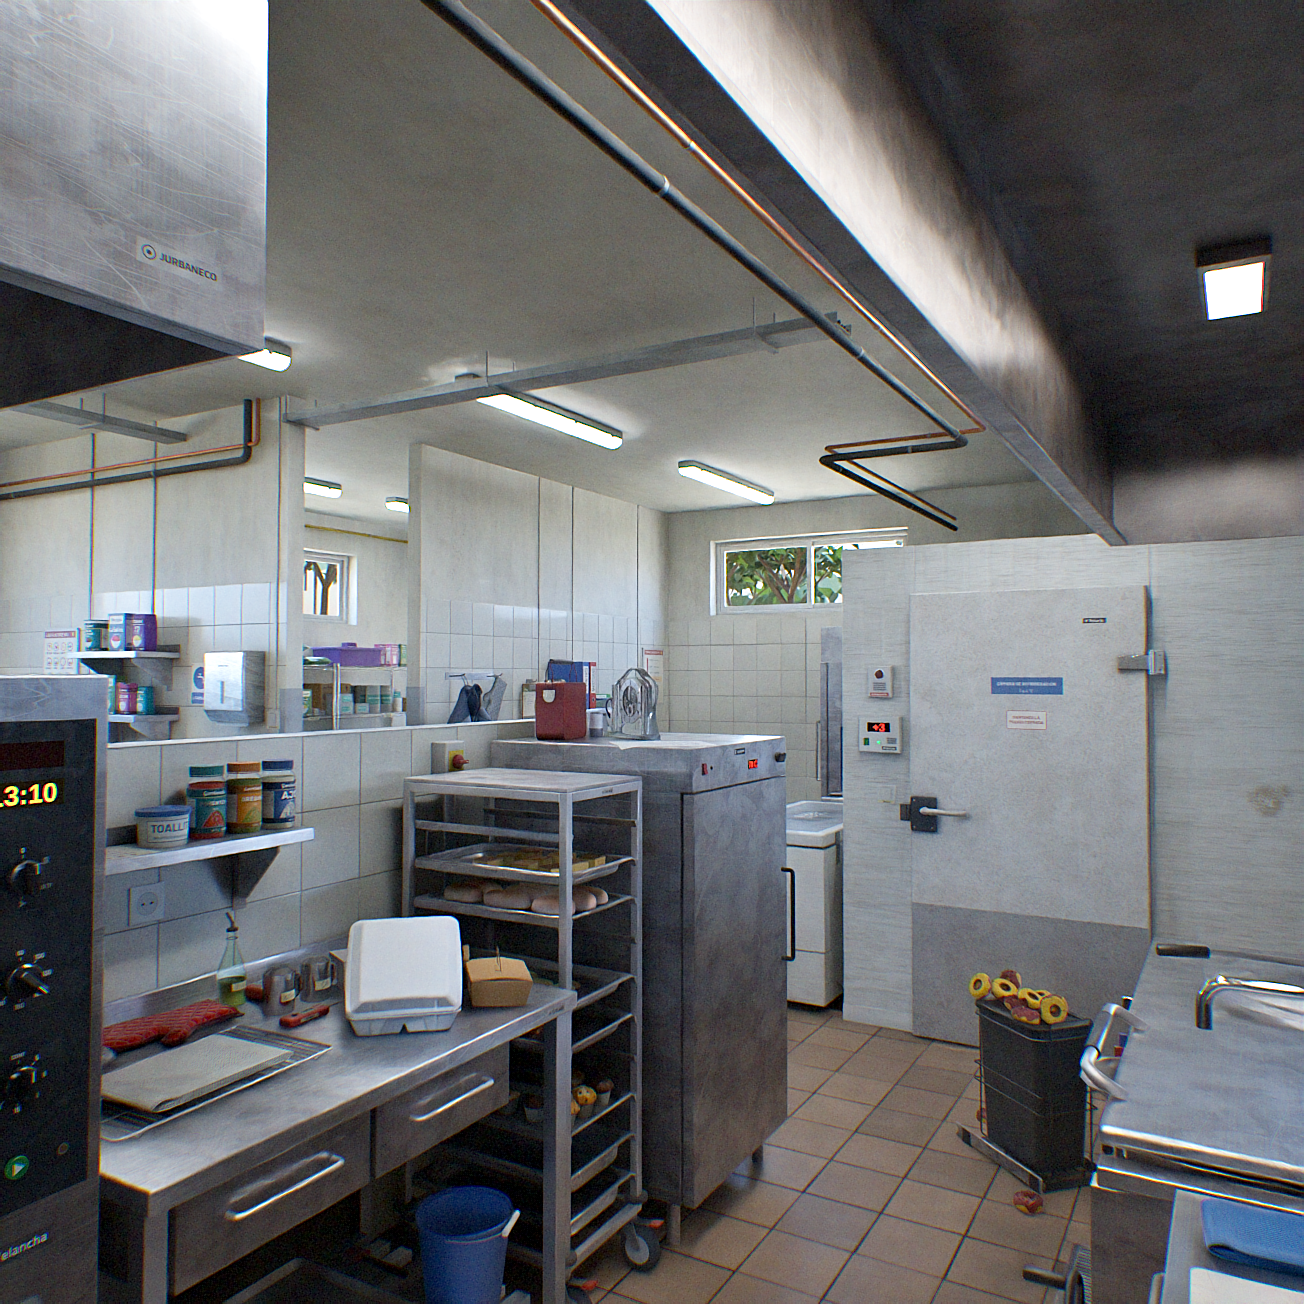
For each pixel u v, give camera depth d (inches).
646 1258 112.48
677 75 26.49
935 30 48.96
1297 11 47.65
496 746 131.17
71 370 63.57
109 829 87.35
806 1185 132.39
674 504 315.50
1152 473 119.62
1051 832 175.48
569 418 204.40
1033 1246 118.47
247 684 191.06
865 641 196.04
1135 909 168.72
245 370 178.03
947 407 201.74
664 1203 127.84
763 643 316.01
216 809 91.22
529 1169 105.66
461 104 95.22
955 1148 142.85
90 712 55.28
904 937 190.85
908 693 191.64
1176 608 169.76
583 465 257.43
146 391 191.34
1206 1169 62.18
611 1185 114.56
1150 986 99.63
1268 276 75.93
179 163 51.10
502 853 116.25
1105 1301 62.57
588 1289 109.97
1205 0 46.85
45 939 53.02
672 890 117.88
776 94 34.16
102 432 223.15
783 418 210.39
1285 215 68.57
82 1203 54.59
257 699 192.95
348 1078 76.47
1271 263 73.90
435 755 122.07
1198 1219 56.89
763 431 221.54
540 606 271.52
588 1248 105.41
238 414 200.99
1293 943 160.45
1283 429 113.25
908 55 48.00
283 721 192.03
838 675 274.53
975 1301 108.02
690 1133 116.04
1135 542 120.32
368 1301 93.36
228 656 192.54
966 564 186.99
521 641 264.65
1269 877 162.26
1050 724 176.01
